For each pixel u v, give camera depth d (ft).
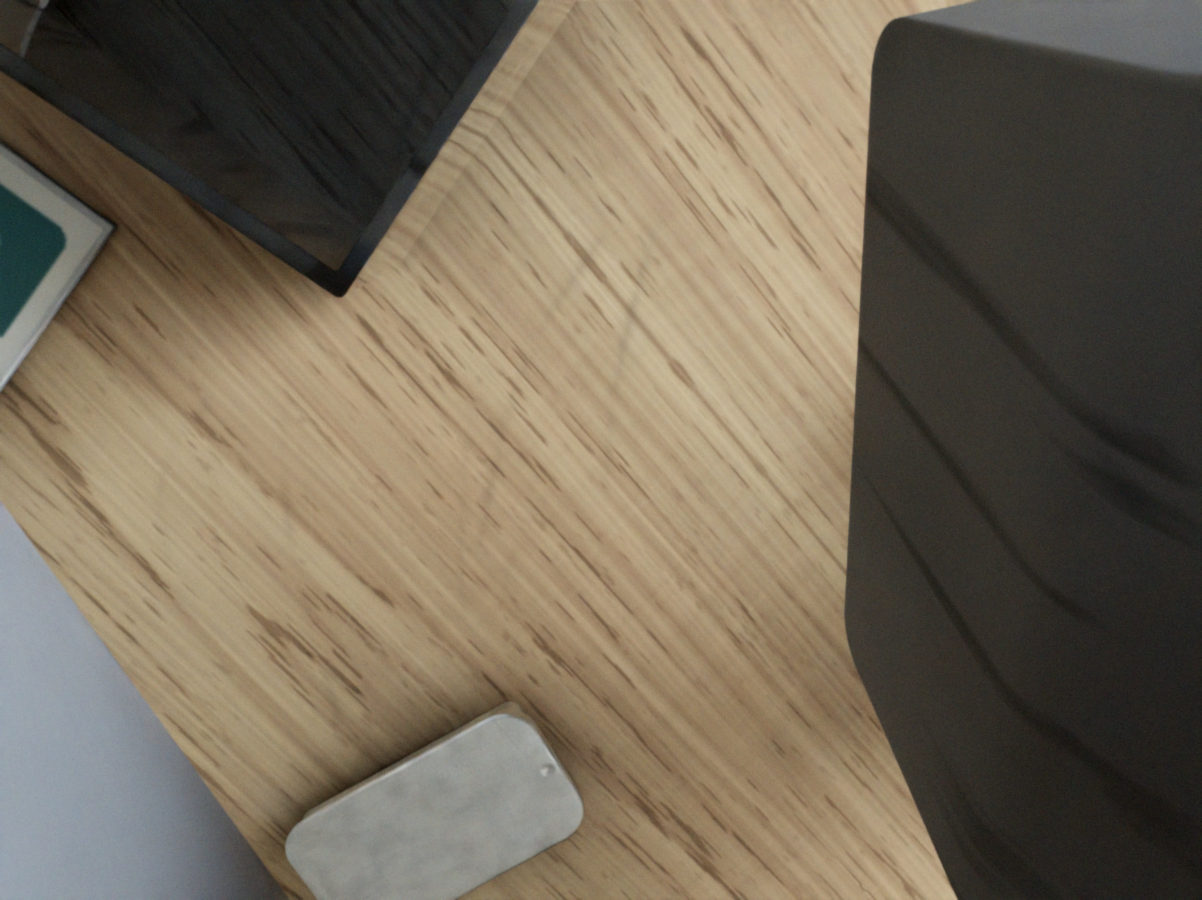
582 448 0.717
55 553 0.698
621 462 0.722
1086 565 0.184
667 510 0.734
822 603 0.763
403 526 0.717
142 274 0.660
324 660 0.735
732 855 0.808
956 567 0.233
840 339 0.716
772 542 0.748
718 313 0.703
